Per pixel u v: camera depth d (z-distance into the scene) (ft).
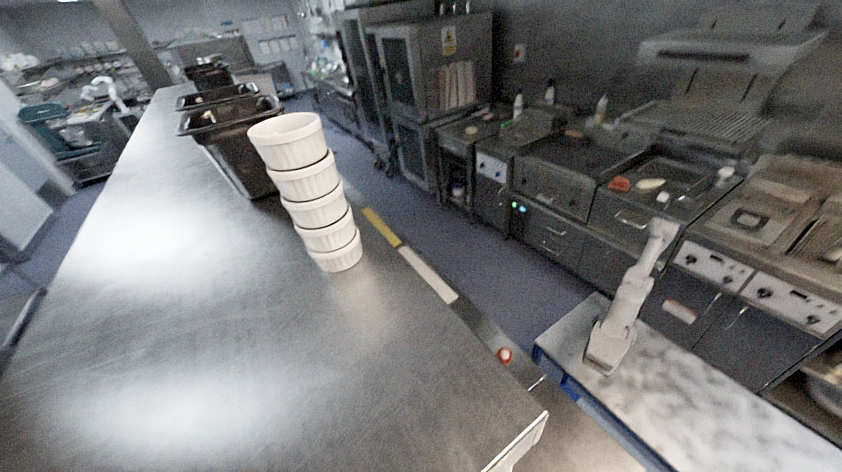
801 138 5.228
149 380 0.983
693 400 2.895
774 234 4.468
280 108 1.620
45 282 10.467
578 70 7.908
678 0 5.765
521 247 9.204
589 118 8.218
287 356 0.996
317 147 0.990
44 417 0.924
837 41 4.525
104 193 2.226
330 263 1.241
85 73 21.206
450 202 11.606
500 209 8.745
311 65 24.821
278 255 1.422
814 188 4.722
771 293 4.241
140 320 1.195
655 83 6.636
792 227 4.594
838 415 4.545
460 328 1.007
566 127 8.062
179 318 1.180
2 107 14.310
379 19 10.069
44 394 0.985
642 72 6.749
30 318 9.141
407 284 1.188
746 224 4.695
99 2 7.477
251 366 0.982
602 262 6.687
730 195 5.364
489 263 8.822
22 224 12.158
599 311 3.764
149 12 21.892
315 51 25.618
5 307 8.663
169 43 22.522
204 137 1.525
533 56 8.817
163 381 0.975
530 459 2.723
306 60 28.677
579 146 7.498
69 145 16.360
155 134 3.367
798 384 5.054
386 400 0.852
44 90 16.764
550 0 7.735
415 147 11.047
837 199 4.466
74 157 16.070
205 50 12.267
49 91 16.828
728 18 5.002
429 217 10.979
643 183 5.817
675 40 4.866
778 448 2.550
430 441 0.762
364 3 10.017
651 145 6.966
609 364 2.224
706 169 6.101
